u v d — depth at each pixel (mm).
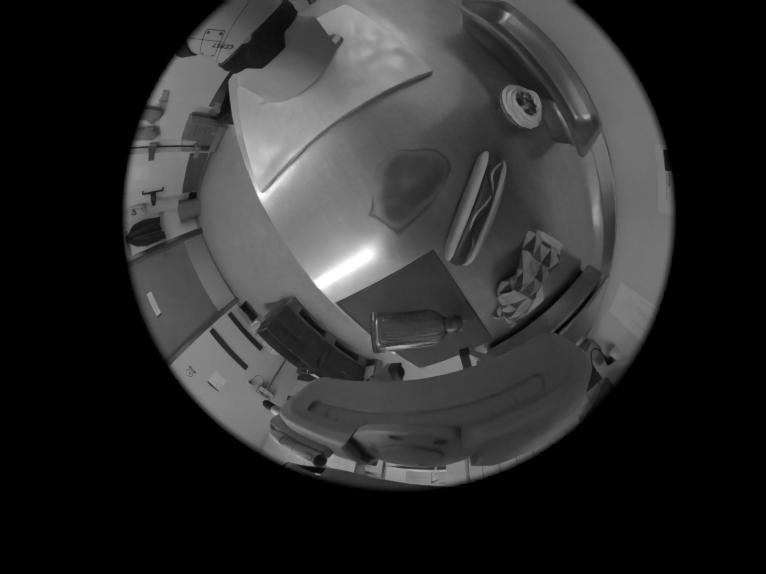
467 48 150
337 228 221
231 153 1072
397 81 168
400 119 187
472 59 156
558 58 83
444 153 193
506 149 185
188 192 947
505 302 203
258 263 1305
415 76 165
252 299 1475
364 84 170
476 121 181
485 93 169
